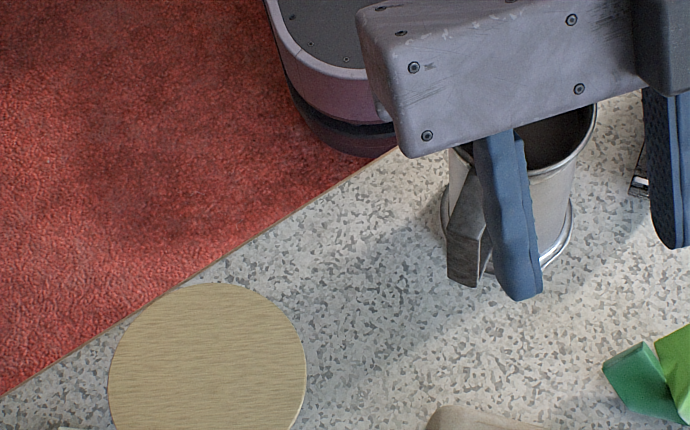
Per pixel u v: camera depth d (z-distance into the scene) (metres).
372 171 0.738
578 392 0.665
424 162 0.737
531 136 0.676
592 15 0.371
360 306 0.700
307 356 0.690
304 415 0.675
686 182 0.427
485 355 0.680
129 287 1.526
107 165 1.607
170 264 1.534
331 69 1.335
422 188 0.729
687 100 0.409
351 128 1.469
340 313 0.699
